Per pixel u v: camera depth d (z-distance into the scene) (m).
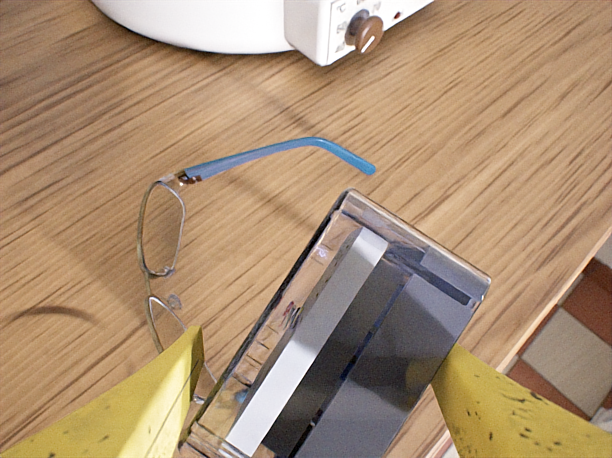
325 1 0.279
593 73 0.352
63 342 0.224
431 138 0.308
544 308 0.245
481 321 0.239
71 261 0.248
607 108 0.331
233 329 0.231
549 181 0.292
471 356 0.110
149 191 0.236
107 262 0.248
